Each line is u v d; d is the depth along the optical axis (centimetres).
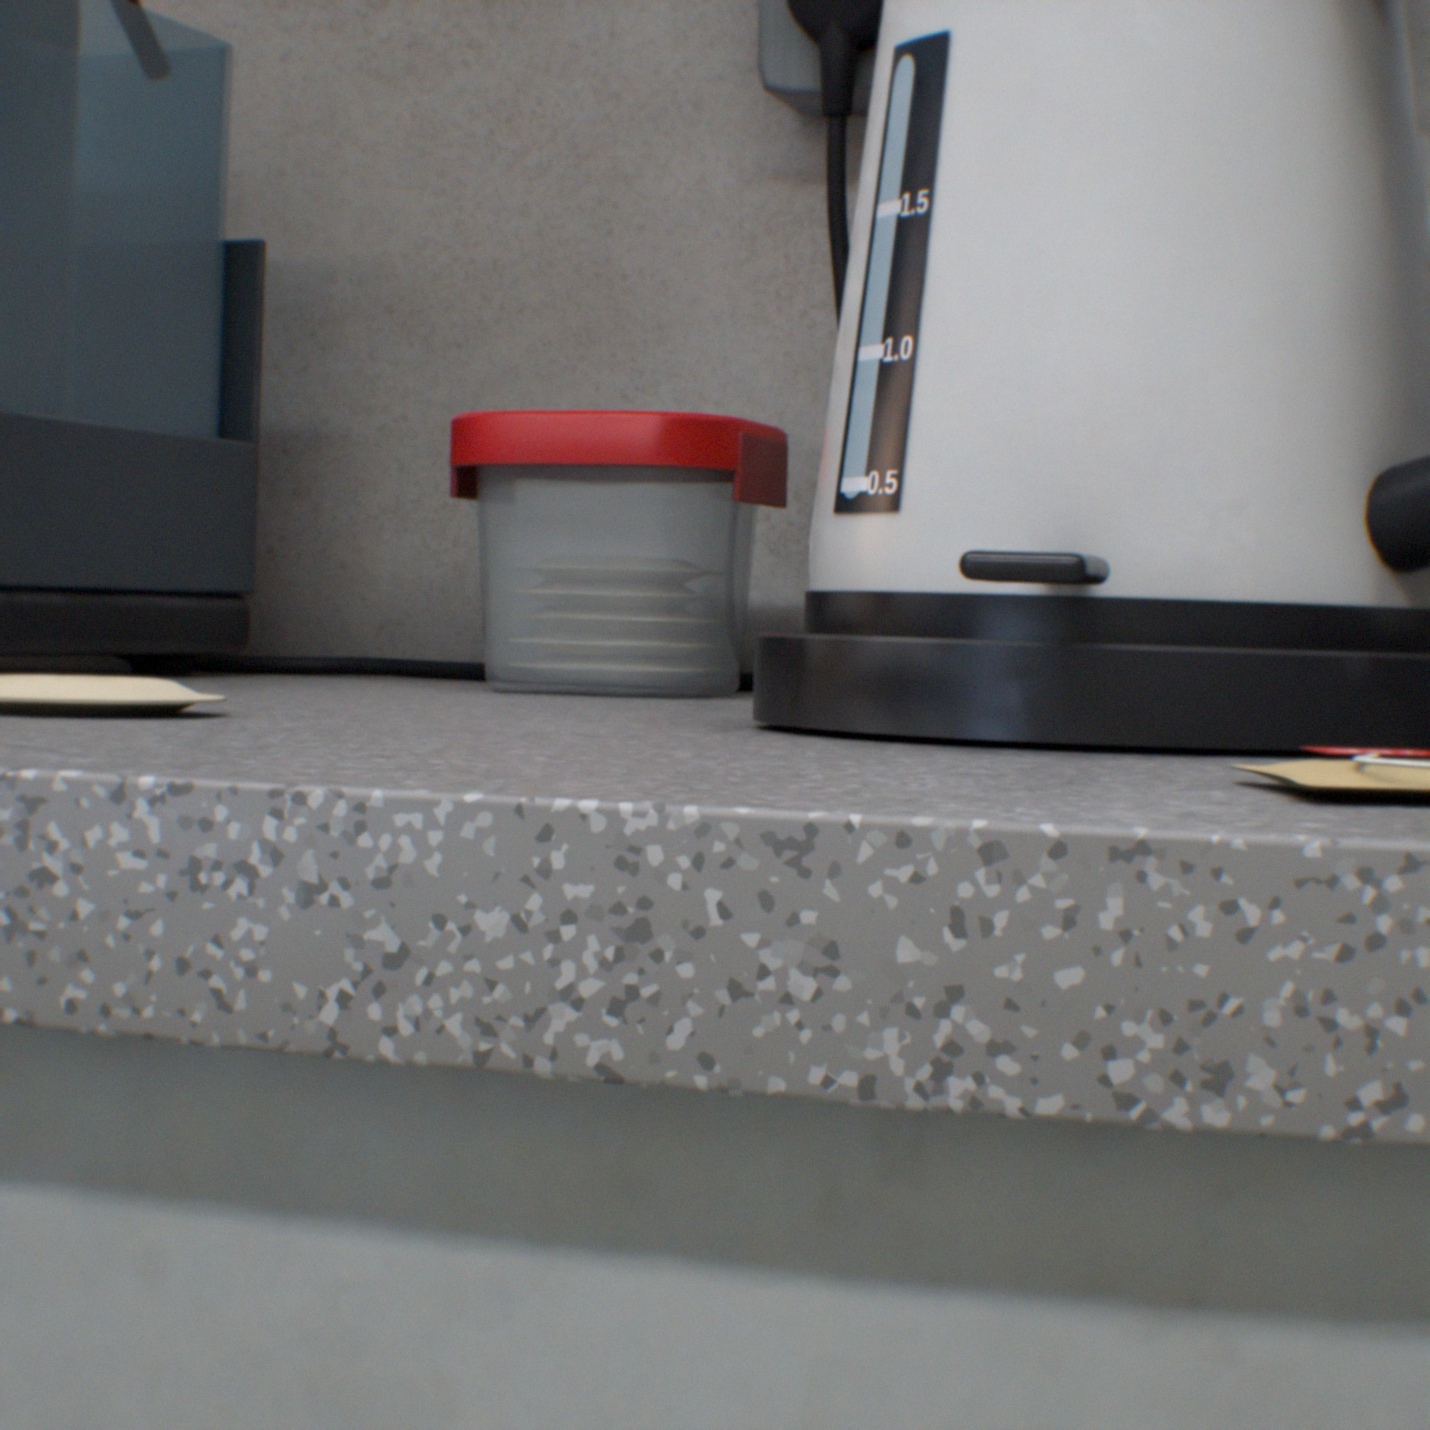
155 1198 45.3
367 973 39.4
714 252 102.9
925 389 60.5
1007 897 36.3
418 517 107.2
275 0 108.7
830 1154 41.4
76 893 41.0
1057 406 58.5
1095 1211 40.1
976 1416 40.7
